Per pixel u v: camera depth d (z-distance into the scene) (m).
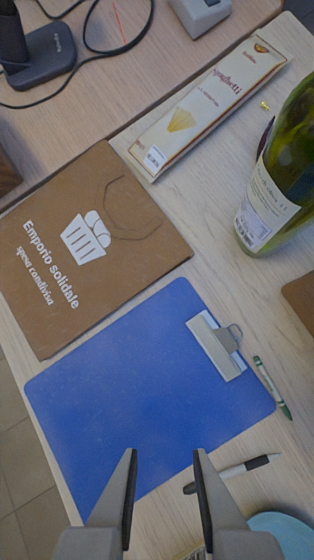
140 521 0.319
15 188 0.429
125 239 0.365
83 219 0.382
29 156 0.434
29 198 0.407
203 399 0.323
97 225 0.377
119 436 0.335
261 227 0.249
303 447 0.299
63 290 0.370
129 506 0.073
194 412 0.323
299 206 0.184
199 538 0.305
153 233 0.359
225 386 0.320
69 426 0.349
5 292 0.388
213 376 0.325
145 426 0.331
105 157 0.392
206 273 0.349
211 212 0.361
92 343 0.361
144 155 0.372
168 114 0.366
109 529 0.061
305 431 0.301
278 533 0.289
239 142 0.369
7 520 1.103
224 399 0.318
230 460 0.310
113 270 0.361
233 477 0.307
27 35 0.454
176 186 0.376
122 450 0.332
